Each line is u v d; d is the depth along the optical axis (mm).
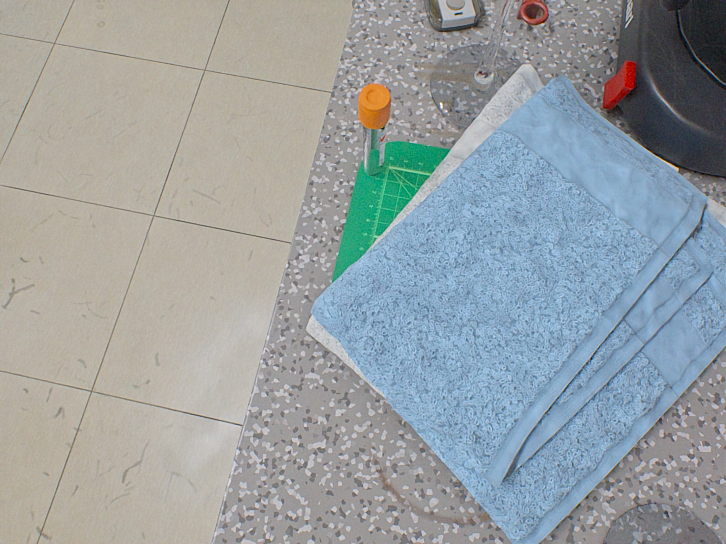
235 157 1327
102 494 1102
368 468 284
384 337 267
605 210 287
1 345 1198
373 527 275
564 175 293
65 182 1315
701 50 304
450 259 280
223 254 1252
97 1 1478
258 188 1301
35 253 1261
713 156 305
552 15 368
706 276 289
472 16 354
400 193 327
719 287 294
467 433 249
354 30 367
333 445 287
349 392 295
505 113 323
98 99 1384
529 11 360
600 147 298
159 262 1249
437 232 285
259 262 1245
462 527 274
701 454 283
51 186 1312
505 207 288
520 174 294
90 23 1456
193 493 1099
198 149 1336
